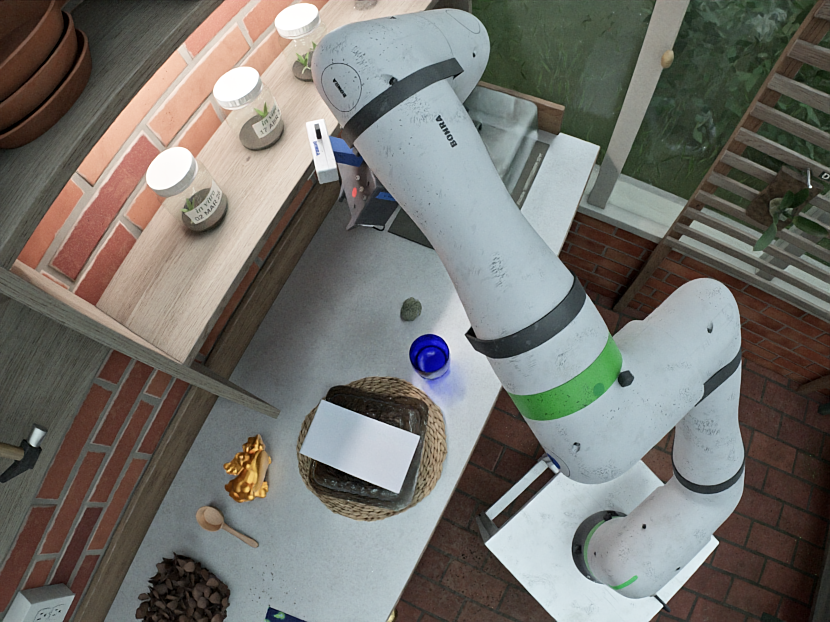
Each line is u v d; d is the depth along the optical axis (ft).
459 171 1.301
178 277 2.169
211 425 3.516
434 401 3.390
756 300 4.753
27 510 2.172
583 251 5.803
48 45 1.041
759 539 5.078
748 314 5.068
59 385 2.114
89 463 2.569
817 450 5.337
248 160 2.373
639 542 2.233
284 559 3.101
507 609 5.274
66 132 1.165
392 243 3.887
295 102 2.485
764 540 5.060
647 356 1.548
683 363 1.515
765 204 3.249
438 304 3.650
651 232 4.742
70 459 2.404
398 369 3.505
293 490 3.273
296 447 3.344
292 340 3.688
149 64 1.250
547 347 1.387
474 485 5.885
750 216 3.505
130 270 2.225
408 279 3.755
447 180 1.304
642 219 4.808
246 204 2.269
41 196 1.106
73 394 2.223
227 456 3.414
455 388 3.405
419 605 5.416
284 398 3.527
